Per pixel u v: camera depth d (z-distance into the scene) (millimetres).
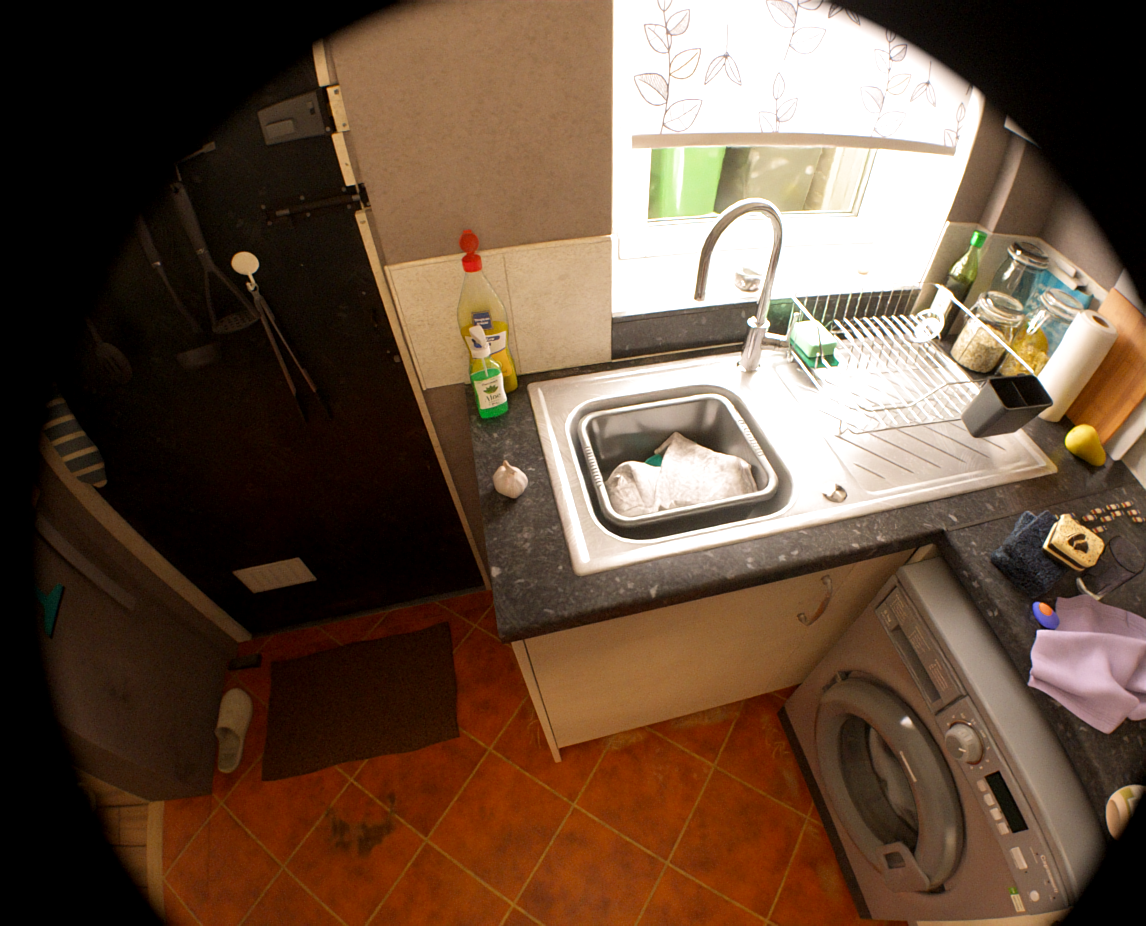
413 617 1748
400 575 1650
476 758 1478
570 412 1001
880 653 974
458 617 1750
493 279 894
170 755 1249
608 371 1070
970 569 792
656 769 1465
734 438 1018
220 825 1331
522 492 855
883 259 1205
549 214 834
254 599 1551
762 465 935
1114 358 888
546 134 732
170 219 707
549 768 1465
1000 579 776
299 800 1389
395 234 793
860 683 1024
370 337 1002
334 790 1411
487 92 664
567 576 776
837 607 1041
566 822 1380
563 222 851
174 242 741
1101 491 895
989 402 868
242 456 1133
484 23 586
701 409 1061
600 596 756
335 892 1253
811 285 1111
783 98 776
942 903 864
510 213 816
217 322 840
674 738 1517
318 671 1615
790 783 1439
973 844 772
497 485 840
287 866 1283
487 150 729
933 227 1037
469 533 1540
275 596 1567
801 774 1454
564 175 788
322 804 1387
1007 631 735
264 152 689
